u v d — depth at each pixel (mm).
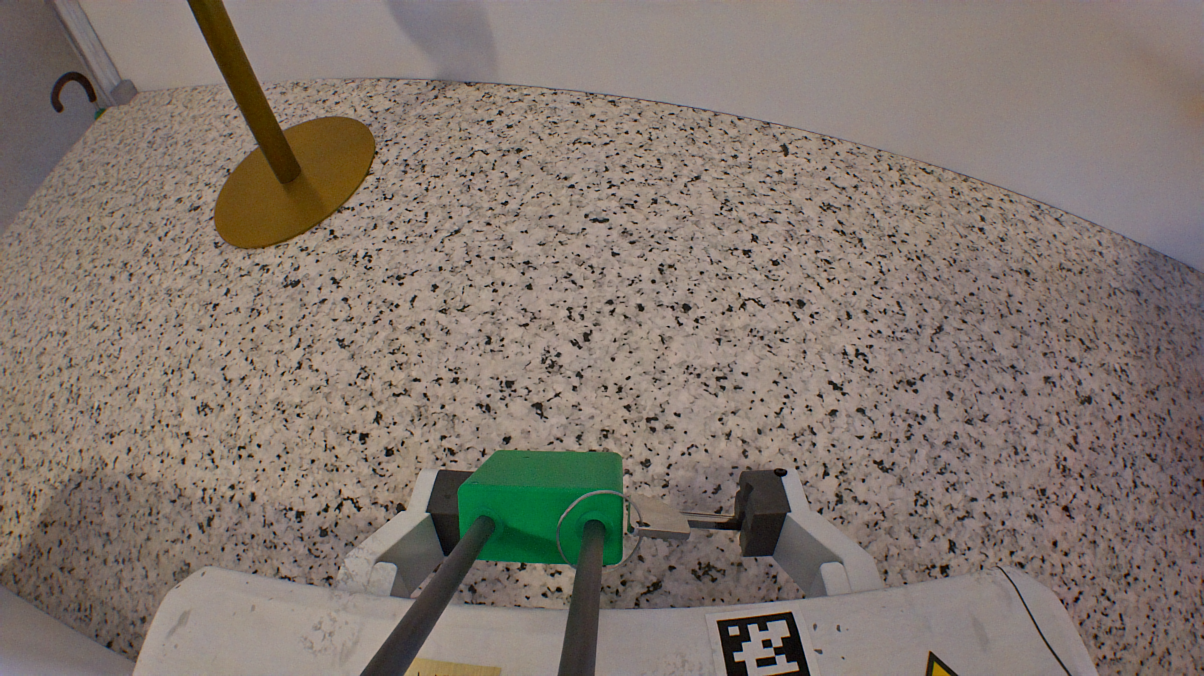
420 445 288
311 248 365
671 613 99
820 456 278
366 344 322
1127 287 328
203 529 260
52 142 1045
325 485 276
